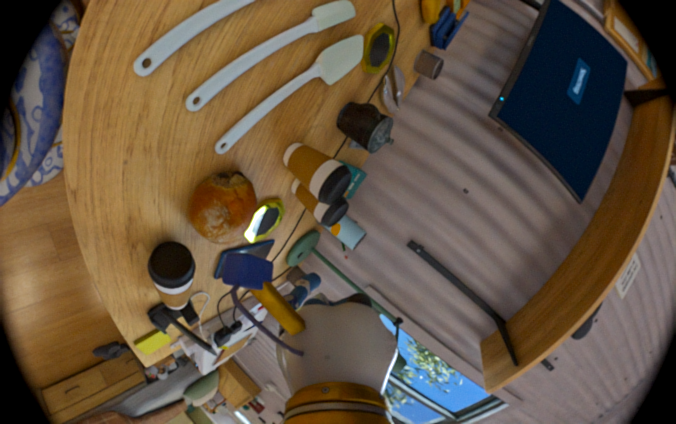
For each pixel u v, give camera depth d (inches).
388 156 24.30
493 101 17.17
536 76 9.59
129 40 2.14
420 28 12.31
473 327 22.38
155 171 5.79
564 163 10.16
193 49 4.07
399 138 23.43
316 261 32.27
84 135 2.53
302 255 25.73
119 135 3.73
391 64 13.73
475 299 21.27
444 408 28.46
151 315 8.67
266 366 47.77
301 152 11.39
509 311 19.53
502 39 13.99
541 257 17.23
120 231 5.37
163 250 7.49
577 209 14.00
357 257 28.59
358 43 8.87
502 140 17.47
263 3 4.43
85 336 19.16
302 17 6.00
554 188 15.20
